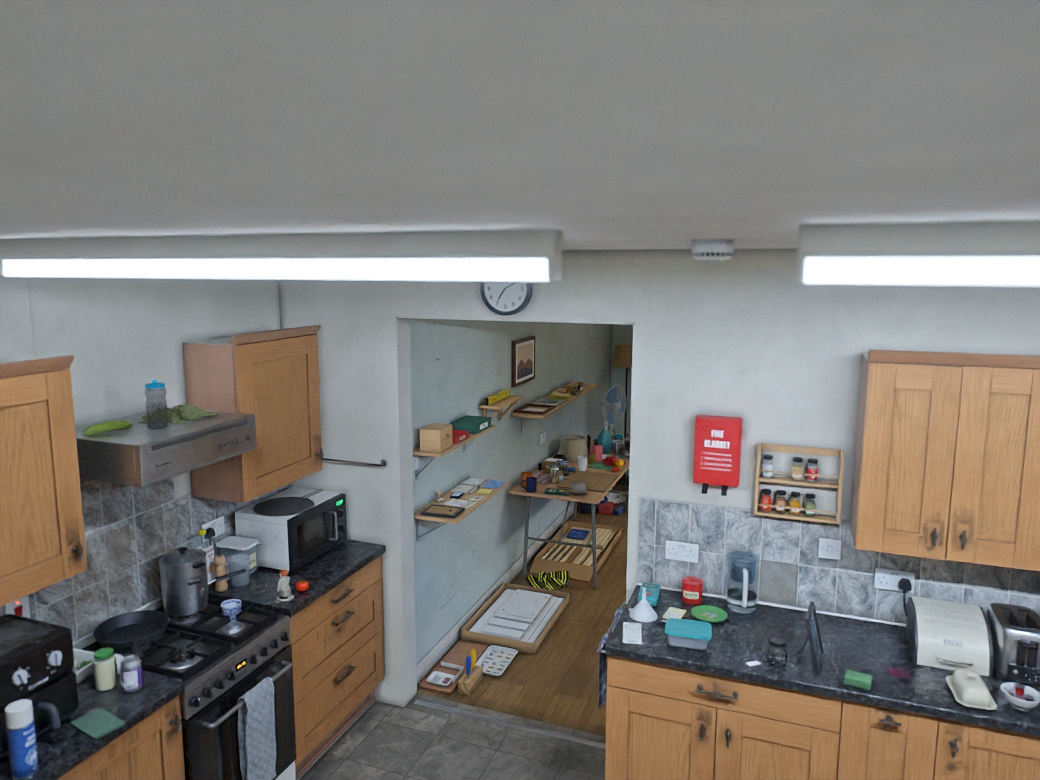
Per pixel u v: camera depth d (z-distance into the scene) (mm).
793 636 2984
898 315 2939
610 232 1604
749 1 203
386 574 3984
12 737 2129
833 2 204
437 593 4487
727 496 3275
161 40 238
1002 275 1180
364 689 3872
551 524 6602
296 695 3323
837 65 267
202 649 2947
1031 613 2771
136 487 3164
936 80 289
